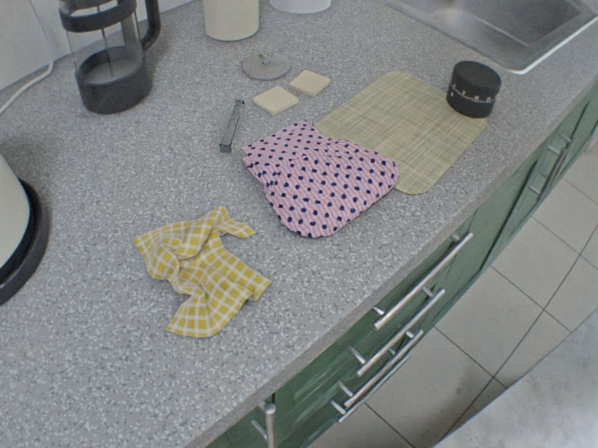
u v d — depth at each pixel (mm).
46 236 462
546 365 532
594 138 1847
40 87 643
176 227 481
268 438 532
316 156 499
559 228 1692
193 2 808
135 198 506
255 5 686
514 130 604
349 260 465
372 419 1248
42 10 618
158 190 514
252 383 385
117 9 494
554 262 1591
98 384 375
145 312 422
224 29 693
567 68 731
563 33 820
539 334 1411
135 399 370
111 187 515
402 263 464
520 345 1388
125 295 432
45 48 665
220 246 463
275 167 503
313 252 469
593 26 878
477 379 1320
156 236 465
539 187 1314
